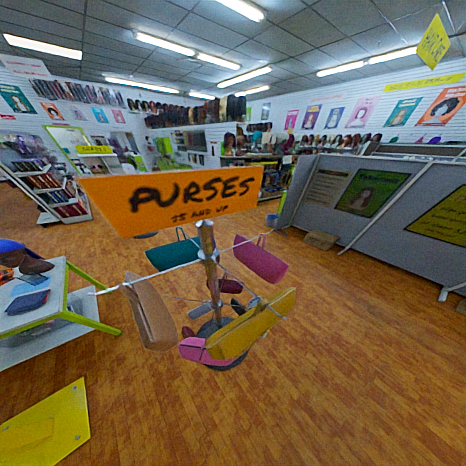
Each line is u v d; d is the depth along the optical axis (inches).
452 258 67.55
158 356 49.90
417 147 106.67
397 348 53.86
